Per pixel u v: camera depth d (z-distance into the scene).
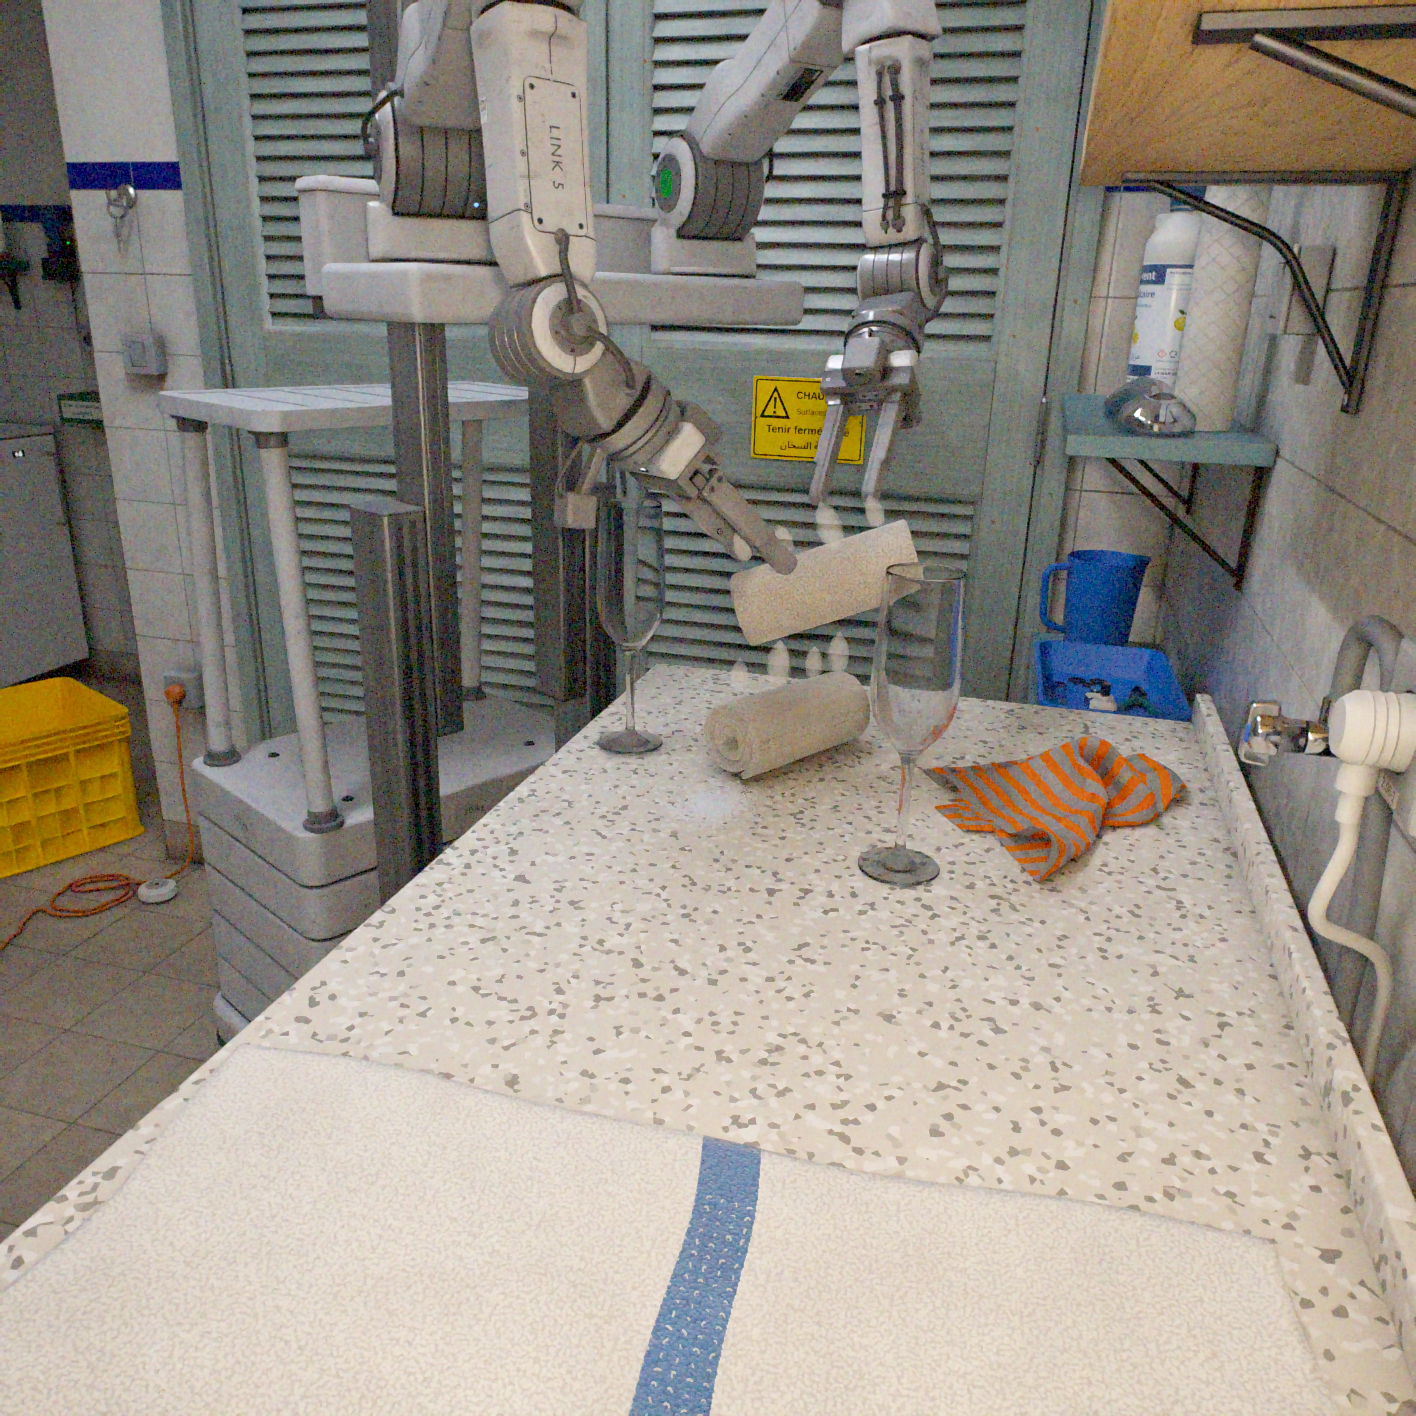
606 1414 0.407
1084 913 0.764
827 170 1.854
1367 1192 0.500
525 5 0.719
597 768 0.978
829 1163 0.535
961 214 1.822
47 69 3.300
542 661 1.587
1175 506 1.862
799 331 1.956
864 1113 0.569
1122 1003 0.665
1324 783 0.826
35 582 3.658
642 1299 0.455
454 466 2.211
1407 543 0.710
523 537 2.222
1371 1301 0.468
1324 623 0.880
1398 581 0.718
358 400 1.460
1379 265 0.824
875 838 0.863
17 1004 2.156
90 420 3.498
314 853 1.480
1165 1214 0.510
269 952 1.627
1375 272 0.828
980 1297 0.459
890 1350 0.436
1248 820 0.839
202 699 2.515
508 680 2.323
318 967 0.679
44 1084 1.943
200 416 1.411
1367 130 0.636
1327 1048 0.581
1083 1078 0.599
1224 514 1.394
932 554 2.013
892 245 1.044
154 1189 0.502
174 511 2.405
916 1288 0.462
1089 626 1.745
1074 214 1.764
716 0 1.824
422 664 1.390
